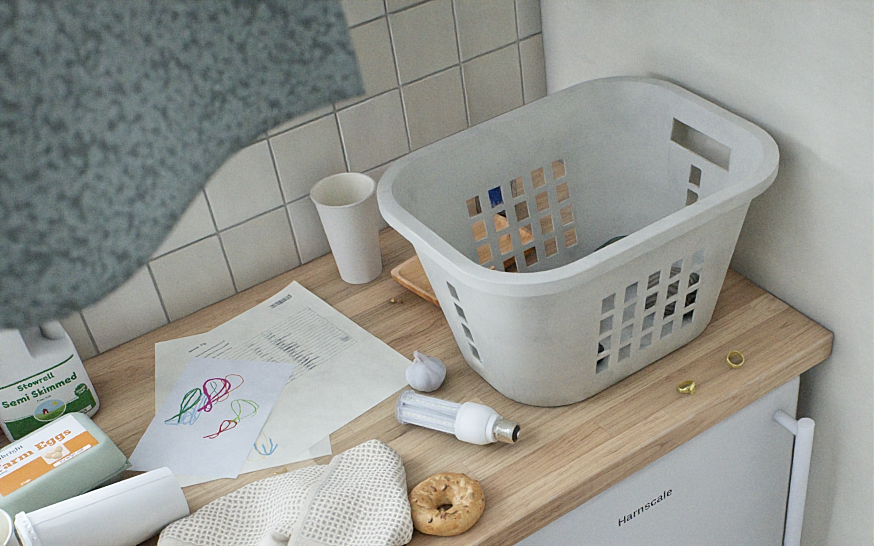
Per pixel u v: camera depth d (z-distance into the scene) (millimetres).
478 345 1367
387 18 1525
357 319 1551
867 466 1532
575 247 1577
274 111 263
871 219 1313
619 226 1583
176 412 1434
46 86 203
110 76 216
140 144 227
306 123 1536
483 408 1329
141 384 1482
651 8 1462
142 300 1527
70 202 216
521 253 1527
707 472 1484
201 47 241
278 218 1586
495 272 1192
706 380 1408
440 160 1397
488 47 1644
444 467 1330
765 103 1369
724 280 1555
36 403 1378
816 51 1263
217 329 1555
